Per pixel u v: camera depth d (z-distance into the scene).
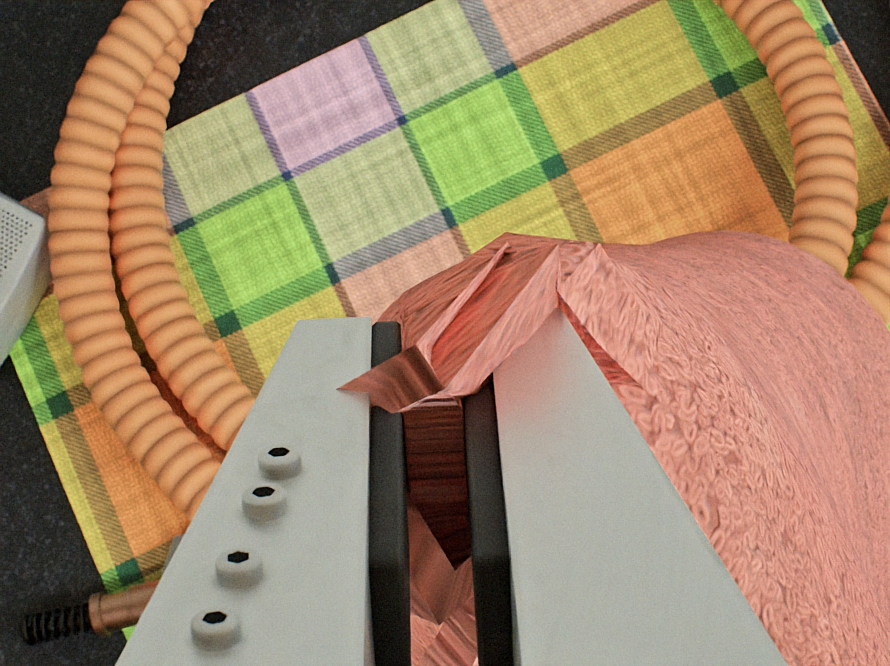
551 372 0.147
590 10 0.677
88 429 0.668
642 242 0.657
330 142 0.679
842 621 0.186
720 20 0.670
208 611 0.118
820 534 0.188
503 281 0.148
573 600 0.120
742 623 0.117
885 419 0.365
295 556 0.126
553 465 0.135
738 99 0.663
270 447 0.136
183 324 0.654
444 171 0.672
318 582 0.123
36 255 0.662
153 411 0.646
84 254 0.654
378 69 0.683
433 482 0.155
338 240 0.671
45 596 0.660
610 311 0.163
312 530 0.129
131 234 0.662
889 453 0.362
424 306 0.150
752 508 0.176
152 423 0.644
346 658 0.116
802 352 0.316
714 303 0.282
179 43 0.682
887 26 0.664
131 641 0.118
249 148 0.683
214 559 0.126
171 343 0.652
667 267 0.295
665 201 0.659
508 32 0.679
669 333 0.173
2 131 0.699
